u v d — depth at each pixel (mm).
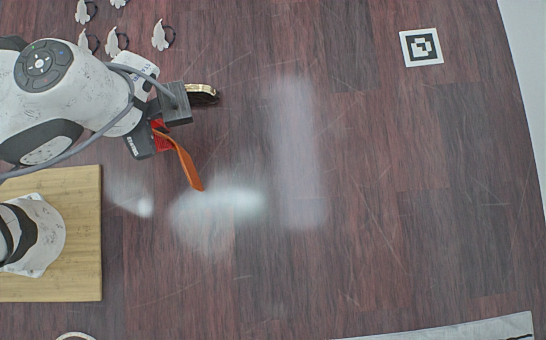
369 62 903
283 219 832
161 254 819
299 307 796
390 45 912
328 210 835
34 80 405
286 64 904
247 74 900
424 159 856
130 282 808
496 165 852
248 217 833
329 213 833
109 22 929
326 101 885
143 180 851
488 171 850
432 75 896
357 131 870
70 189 835
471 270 807
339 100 885
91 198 831
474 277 804
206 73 901
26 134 440
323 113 879
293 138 868
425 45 911
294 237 824
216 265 813
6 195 833
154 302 799
